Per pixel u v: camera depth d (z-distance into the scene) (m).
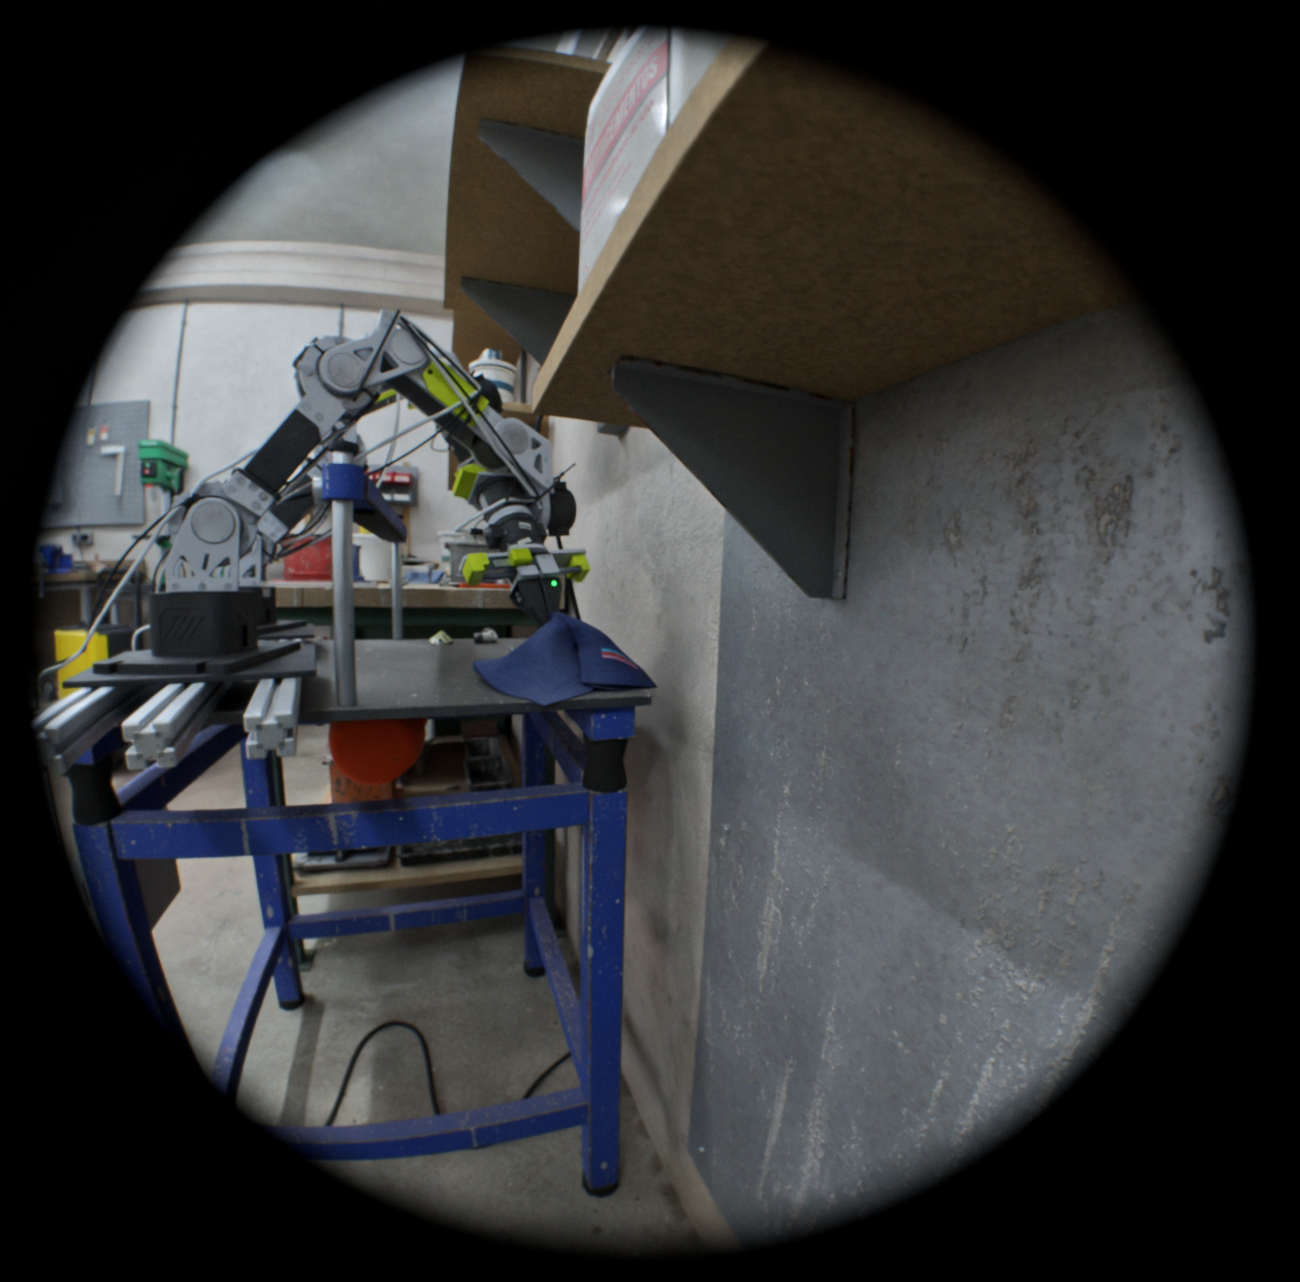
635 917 0.816
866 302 0.225
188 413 2.900
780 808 0.447
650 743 0.747
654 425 0.321
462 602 1.109
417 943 1.222
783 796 0.442
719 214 0.172
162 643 0.438
